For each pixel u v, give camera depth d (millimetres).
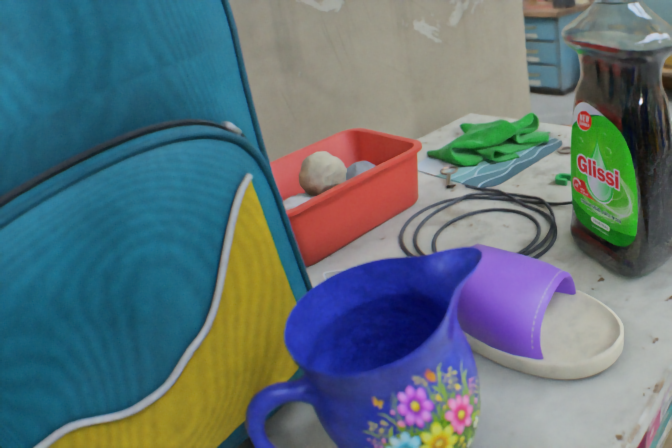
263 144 323
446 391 245
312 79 673
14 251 134
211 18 264
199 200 232
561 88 3602
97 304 174
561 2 3416
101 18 189
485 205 607
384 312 307
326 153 554
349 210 520
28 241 141
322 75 687
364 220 543
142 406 190
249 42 571
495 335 357
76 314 163
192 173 228
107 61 198
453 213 592
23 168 157
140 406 189
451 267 291
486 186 649
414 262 290
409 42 829
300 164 598
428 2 849
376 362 316
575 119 459
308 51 657
